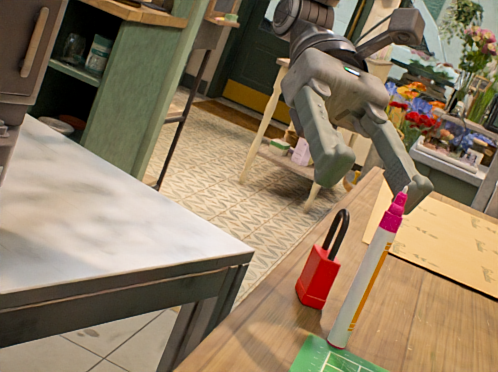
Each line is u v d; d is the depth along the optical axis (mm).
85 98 3430
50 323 649
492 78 4447
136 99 3208
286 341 633
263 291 717
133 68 3046
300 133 711
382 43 697
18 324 616
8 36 747
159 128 3519
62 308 653
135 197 905
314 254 733
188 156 5091
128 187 930
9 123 807
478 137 4237
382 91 706
